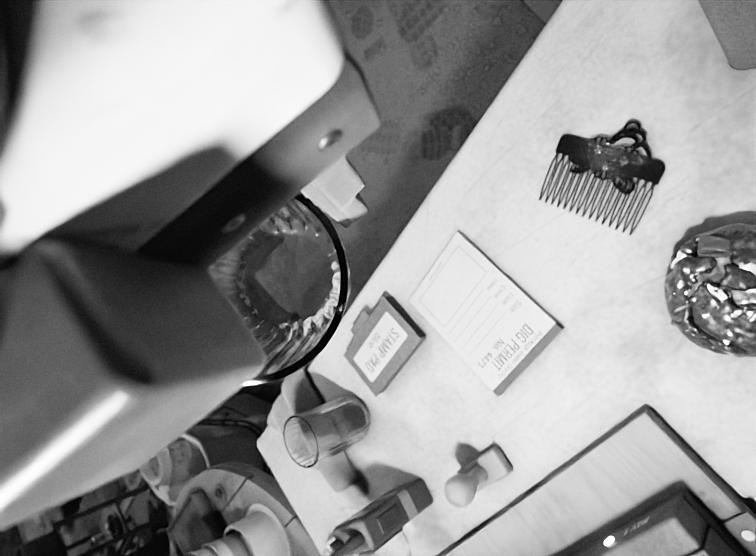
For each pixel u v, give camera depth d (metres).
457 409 0.568
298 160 0.078
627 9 0.410
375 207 1.576
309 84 0.061
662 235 0.413
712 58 0.377
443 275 0.552
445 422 0.581
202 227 0.076
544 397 0.497
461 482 0.494
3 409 0.050
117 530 2.778
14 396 0.050
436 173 1.416
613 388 0.453
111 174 0.052
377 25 1.492
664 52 0.397
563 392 0.484
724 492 0.391
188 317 0.066
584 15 0.432
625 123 0.421
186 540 1.105
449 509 0.591
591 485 0.458
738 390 0.390
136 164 0.053
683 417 0.417
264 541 0.867
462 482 0.494
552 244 0.475
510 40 1.230
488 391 0.539
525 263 0.495
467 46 1.307
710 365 0.400
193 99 0.051
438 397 0.584
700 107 0.385
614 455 0.441
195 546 1.080
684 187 0.398
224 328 0.074
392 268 0.607
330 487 0.730
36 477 0.051
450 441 0.579
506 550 0.525
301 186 0.086
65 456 0.051
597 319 0.455
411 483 0.599
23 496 0.052
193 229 0.074
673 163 0.402
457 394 0.566
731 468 0.399
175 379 0.055
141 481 3.040
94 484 0.070
